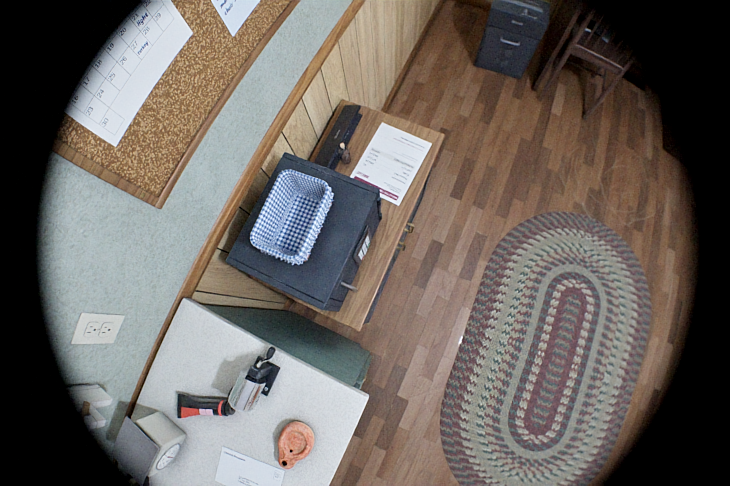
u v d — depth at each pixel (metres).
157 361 0.699
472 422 1.406
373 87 1.492
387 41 1.398
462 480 1.343
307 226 0.779
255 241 0.693
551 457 1.330
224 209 0.785
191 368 0.689
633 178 1.637
